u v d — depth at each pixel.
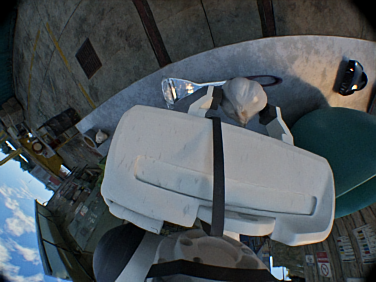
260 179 0.058
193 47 0.739
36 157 2.811
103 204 1.628
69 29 0.603
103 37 0.715
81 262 1.190
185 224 0.053
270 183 0.057
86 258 1.260
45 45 0.684
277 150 0.063
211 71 0.217
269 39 0.139
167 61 0.857
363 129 0.064
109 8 0.514
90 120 0.413
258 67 0.184
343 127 0.095
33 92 1.361
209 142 0.065
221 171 0.052
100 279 0.066
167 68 0.230
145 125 0.069
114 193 0.057
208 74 0.223
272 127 0.090
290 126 0.251
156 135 0.067
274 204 0.055
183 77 0.239
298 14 0.328
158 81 0.257
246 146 0.064
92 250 1.097
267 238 9.809
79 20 0.553
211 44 0.695
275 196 0.057
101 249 0.088
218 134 0.064
